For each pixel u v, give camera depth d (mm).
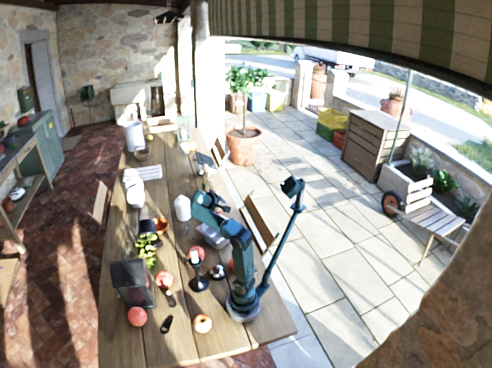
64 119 4692
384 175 3105
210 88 2922
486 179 2054
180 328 909
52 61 3882
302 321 1666
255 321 958
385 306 1710
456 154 2593
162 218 1427
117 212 1524
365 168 3412
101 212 1482
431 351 333
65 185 3065
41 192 2878
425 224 1974
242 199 2975
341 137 4174
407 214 2231
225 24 1856
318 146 4339
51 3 3244
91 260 2031
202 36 2568
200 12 2414
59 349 1227
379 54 556
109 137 4539
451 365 274
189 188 1794
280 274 2061
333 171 3599
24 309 1406
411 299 1726
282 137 4618
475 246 269
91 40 4351
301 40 894
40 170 2869
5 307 1343
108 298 985
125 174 1901
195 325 880
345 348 1442
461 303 283
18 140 2327
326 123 4505
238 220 1520
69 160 3712
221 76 2883
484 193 2084
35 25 2913
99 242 2242
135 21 4509
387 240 2383
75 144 4235
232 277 1160
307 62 5728
